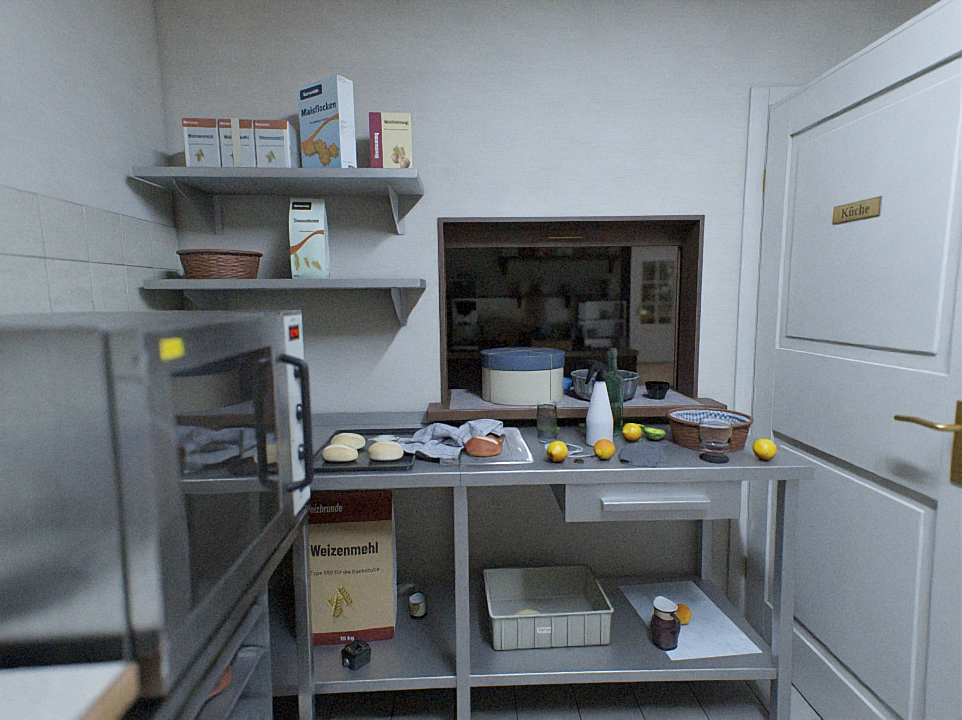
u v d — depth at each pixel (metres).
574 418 2.110
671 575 2.202
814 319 1.740
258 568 1.047
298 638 1.446
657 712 1.781
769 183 1.970
